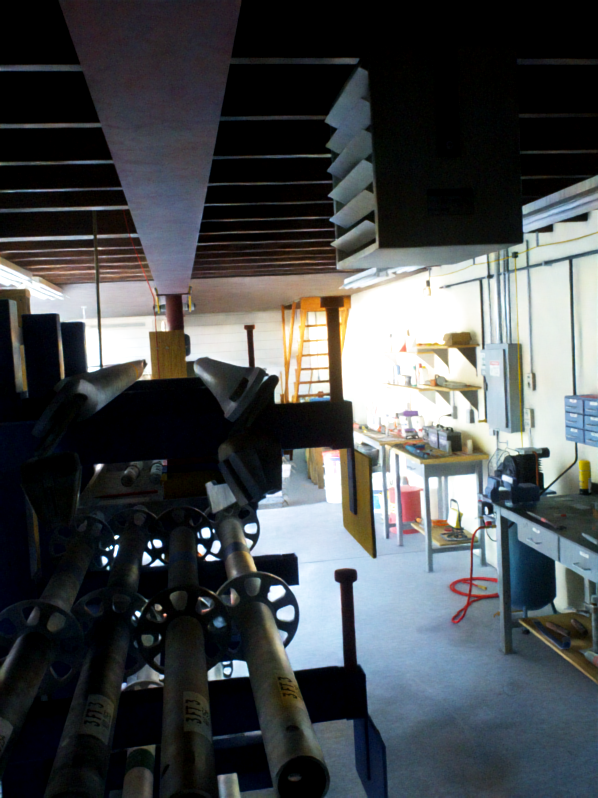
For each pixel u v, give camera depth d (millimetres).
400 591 5547
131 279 6372
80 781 615
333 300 860
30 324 1759
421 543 6798
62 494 632
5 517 1293
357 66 1427
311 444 859
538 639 4553
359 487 861
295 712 709
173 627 949
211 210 3610
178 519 1536
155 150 1107
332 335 868
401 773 3234
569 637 3915
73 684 1821
